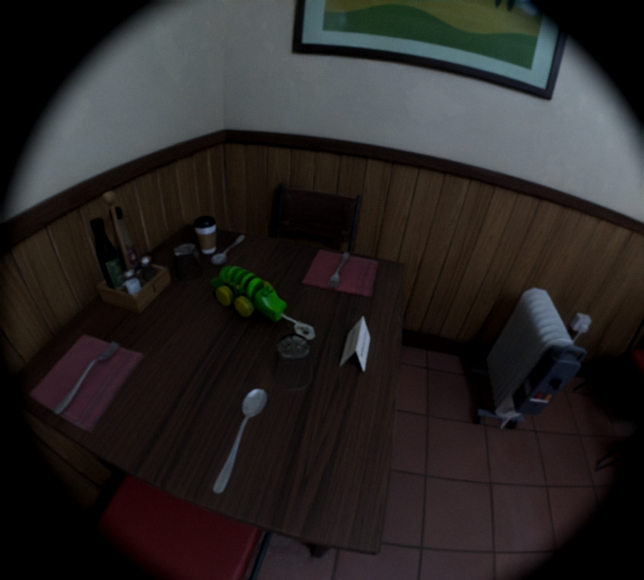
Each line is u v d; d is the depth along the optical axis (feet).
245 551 1.721
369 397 1.850
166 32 2.263
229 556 1.667
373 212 4.303
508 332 4.315
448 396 4.792
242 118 3.818
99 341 1.882
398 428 4.264
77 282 2.185
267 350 2.065
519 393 3.570
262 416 1.665
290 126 3.789
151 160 2.692
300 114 3.672
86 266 2.260
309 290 2.649
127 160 2.441
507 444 4.095
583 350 2.836
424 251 4.505
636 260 3.689
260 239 3.279
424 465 3.815
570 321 4.626
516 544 2.875
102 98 1.910
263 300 2.192
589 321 4.351
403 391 4.815
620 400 4.782
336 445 1.575
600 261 3.885
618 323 4.402
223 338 2.100
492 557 2.771
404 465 3.804
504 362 4.181
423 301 5.031
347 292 2.673
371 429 1.673
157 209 3.078
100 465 2.601
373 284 2.812
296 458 1.490
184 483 1.284
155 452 1.378
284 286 2.657
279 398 1.776
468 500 3.408
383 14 2.735
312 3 2.769
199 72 3.011
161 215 3.172
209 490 1.282
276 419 1.661
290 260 3.000
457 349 5.445
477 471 3.746
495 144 3.392
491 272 4.455
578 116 2.884
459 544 2.939
